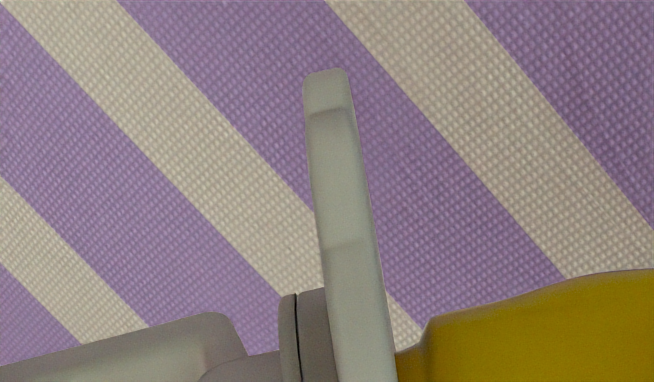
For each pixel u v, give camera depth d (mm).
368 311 76
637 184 186
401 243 210
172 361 108
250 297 228
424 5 181
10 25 210
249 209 216
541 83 182
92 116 216
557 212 195
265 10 192
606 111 181
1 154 229
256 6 192
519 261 203
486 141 191
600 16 172
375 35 187
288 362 89
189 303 235
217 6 194
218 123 208
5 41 212
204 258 226
